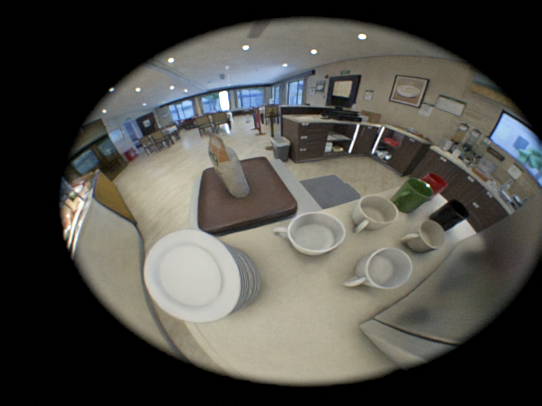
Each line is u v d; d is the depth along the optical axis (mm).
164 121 4260
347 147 2156
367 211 300
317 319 135
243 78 3115
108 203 556
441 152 986
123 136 1719
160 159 2261
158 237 938
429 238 237
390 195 358
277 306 151
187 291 88
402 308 112
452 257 176
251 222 339
